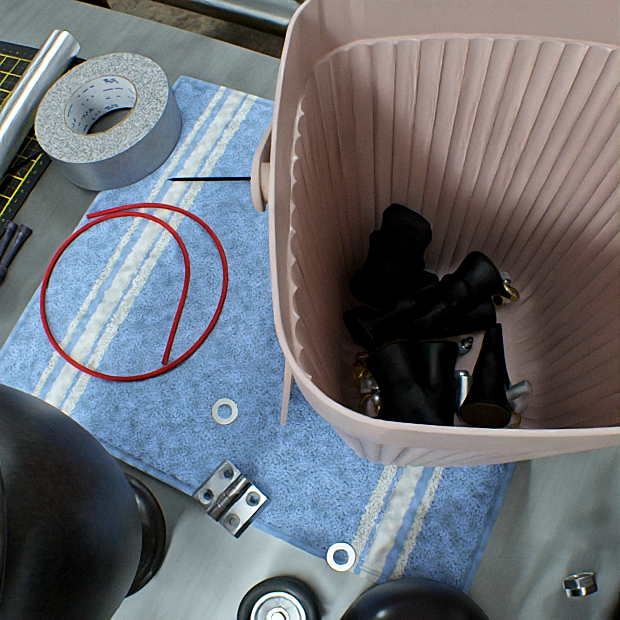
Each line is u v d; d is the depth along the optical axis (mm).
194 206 553
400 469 454
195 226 545
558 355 426
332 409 171
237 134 583
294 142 251
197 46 640
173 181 565
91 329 511
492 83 299
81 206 566
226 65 625
